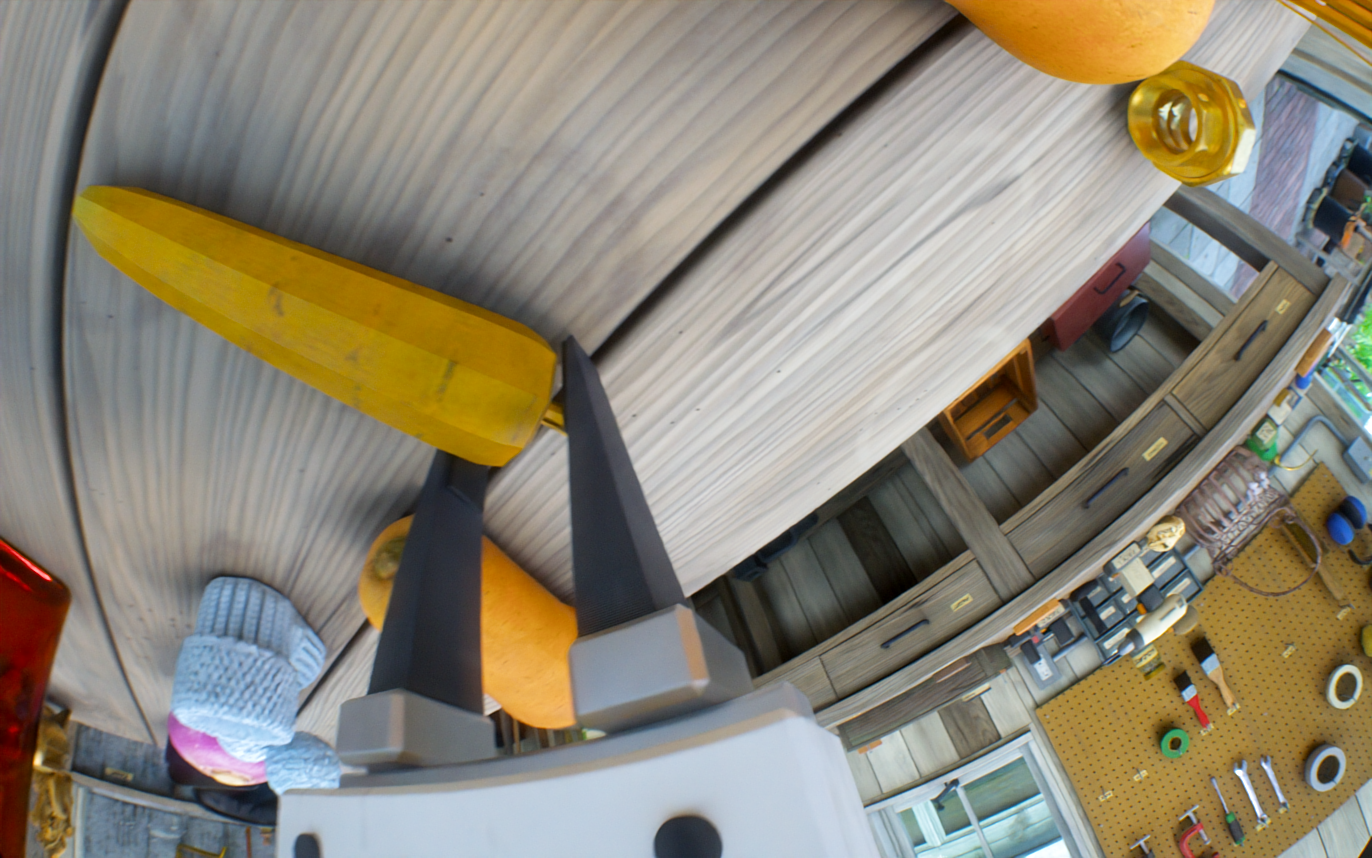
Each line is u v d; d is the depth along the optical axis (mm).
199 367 91
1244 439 763
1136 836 656
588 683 53
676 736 51
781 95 93
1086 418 1249
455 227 95
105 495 100
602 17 74
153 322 78
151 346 81
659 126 92
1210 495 833
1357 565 470
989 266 147
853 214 120
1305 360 479
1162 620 650
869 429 193
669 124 93
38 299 56
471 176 88
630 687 51
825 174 110
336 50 61
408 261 96
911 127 105
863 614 1542
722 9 77
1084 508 736
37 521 90
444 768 57
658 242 112
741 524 216
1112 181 132
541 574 201
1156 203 146
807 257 126
